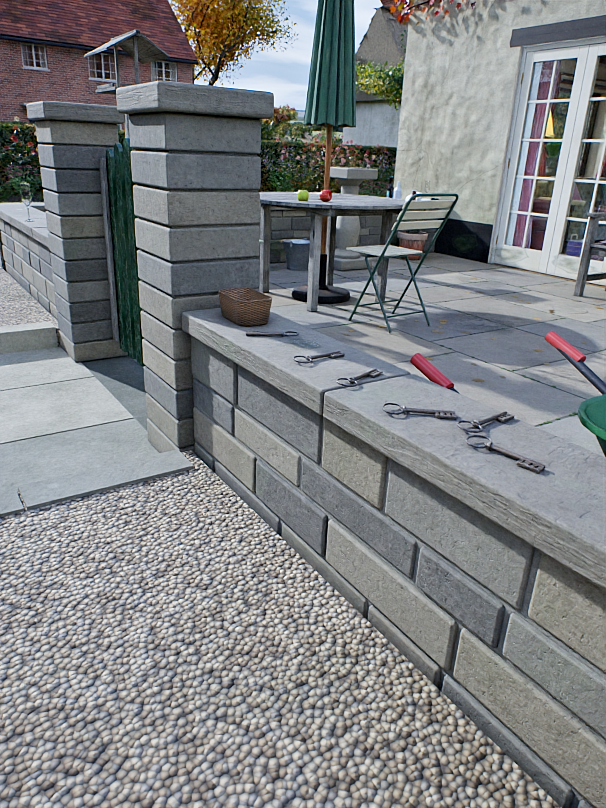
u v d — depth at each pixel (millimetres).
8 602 1306
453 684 1129
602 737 883
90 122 2706
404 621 1213
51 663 1158
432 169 6919
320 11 3900
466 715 1110
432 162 6901
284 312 4160
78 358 3026
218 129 1712
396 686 1142
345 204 3884
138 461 1887
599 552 792
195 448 2005
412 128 7060
